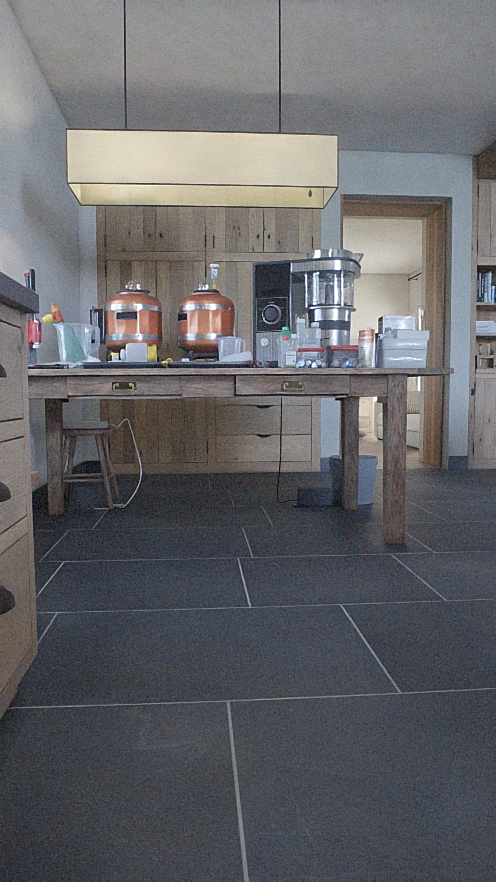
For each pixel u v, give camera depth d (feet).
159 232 16.703
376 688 4.658
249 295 17.013
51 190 13.414
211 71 12.612
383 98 13.808
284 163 9.501
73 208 15.854
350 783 3.509
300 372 8.732
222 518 11.079
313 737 3.995
